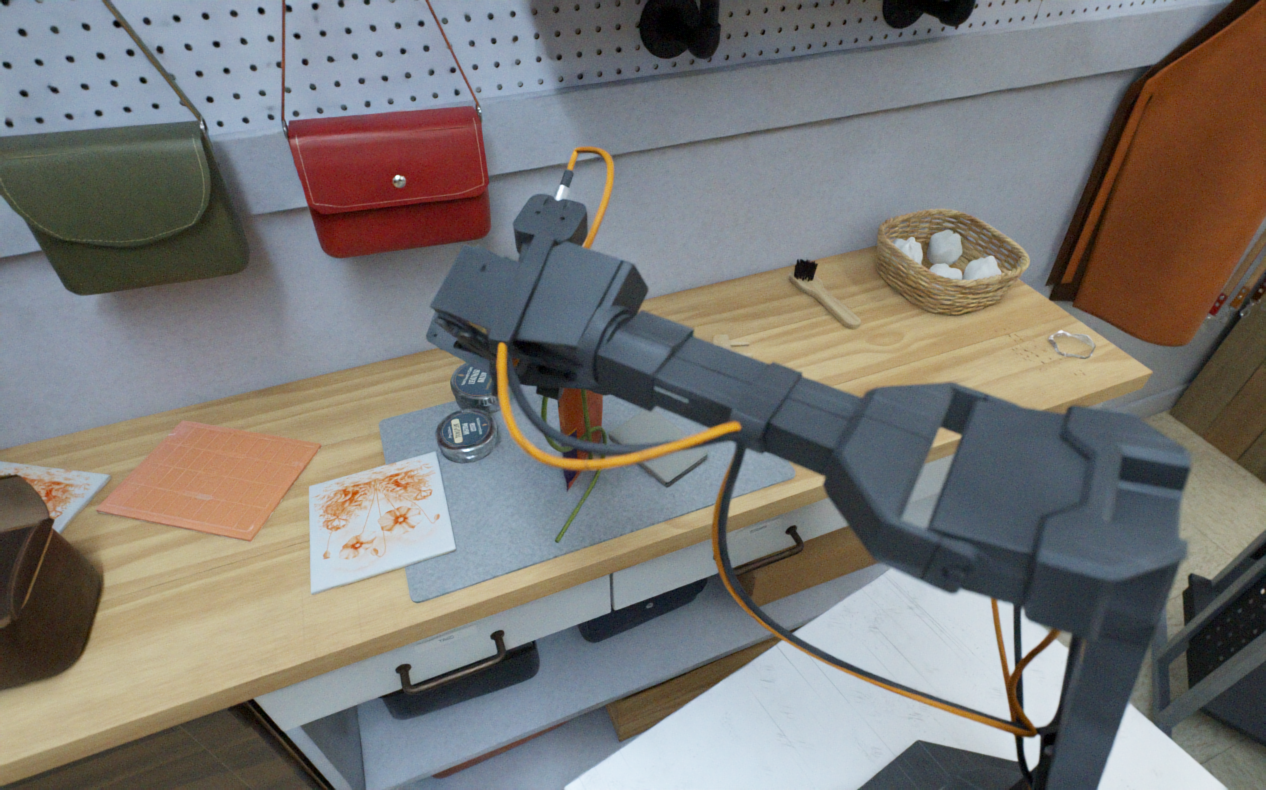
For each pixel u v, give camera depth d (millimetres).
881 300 1115
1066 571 247
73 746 617
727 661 1344
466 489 818
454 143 726
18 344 795
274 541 768
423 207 756
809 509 912
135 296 811
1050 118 1200
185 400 921
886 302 1109
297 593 721
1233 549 1868
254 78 716
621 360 353
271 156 752
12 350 797
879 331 1053
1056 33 1059
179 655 671
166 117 709
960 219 1183
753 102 936
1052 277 1490
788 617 1247
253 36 693
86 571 696
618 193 969
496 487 821
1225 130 1213
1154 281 1381
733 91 914
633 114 881
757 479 832
